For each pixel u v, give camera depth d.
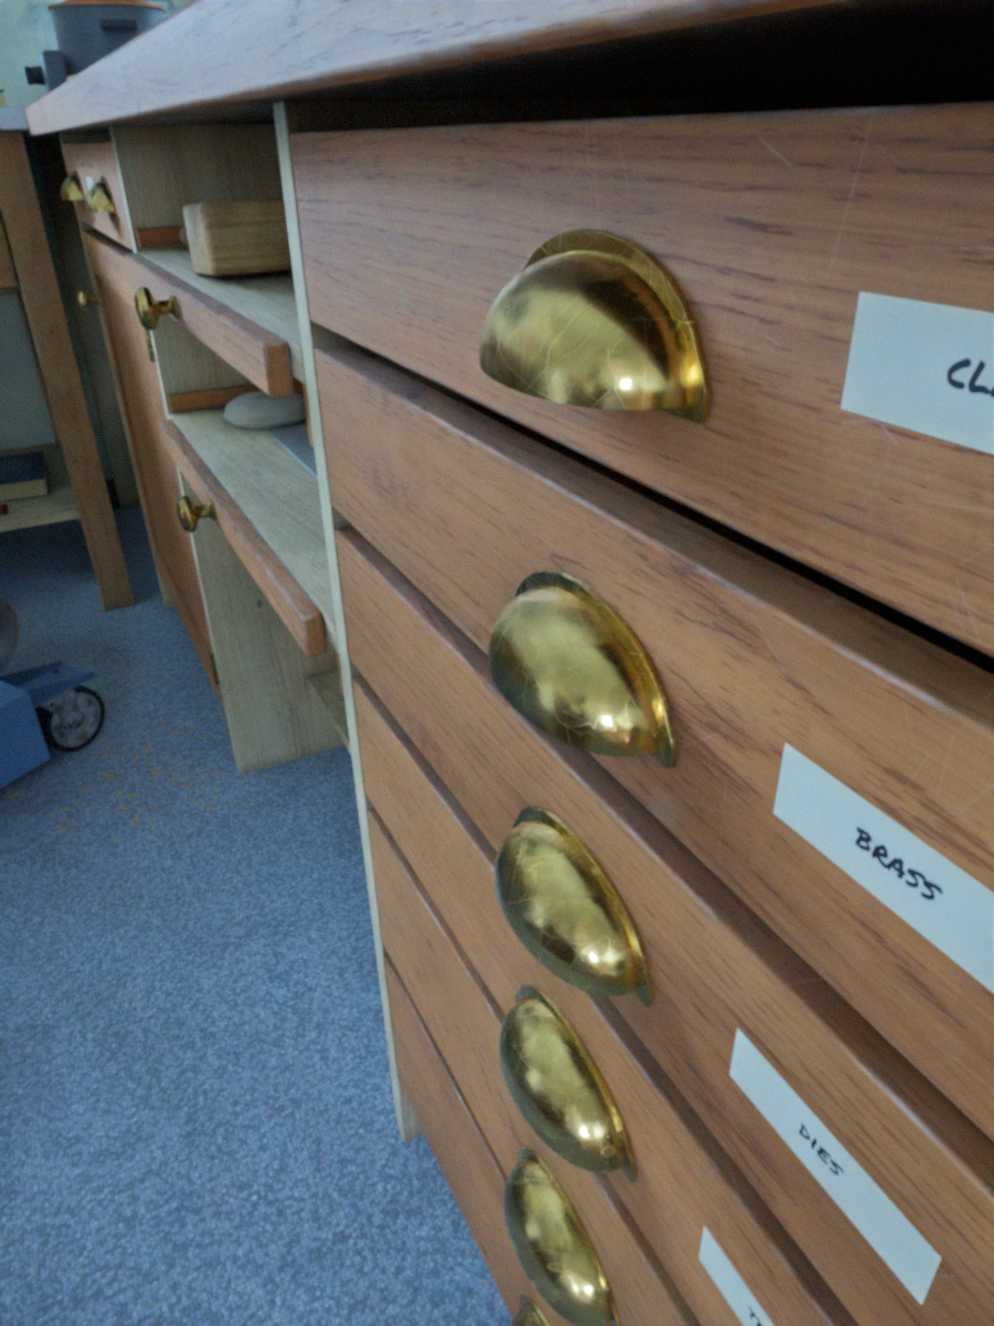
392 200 0.359
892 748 0.195
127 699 1.577
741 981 0.271
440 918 0.570
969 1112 0.201
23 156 1.485
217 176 1.022
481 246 0.304
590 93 0.449
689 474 0.235
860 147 0.167
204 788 1.356
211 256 0.760
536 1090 0.397
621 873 0.324
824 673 0.208
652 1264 0.393
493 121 0.496
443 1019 0.612
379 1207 0.819
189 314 0.726
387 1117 0.895
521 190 0.273
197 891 1.170
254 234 0.769
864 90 0.478
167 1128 0.889
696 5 0.138
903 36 0.199
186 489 1.159
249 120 0.854
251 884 1.179
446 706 0.450
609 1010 0.374
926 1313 0.232
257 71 0.336
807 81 0.378
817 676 0.211
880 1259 0.243
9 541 2.219
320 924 1.117
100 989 1.037
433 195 0.326
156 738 1.472
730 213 0.199
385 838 0.637
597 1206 0.431
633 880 0.317
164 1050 0.966
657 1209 0.369
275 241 0.778
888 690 0.192
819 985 0.253
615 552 0.276
